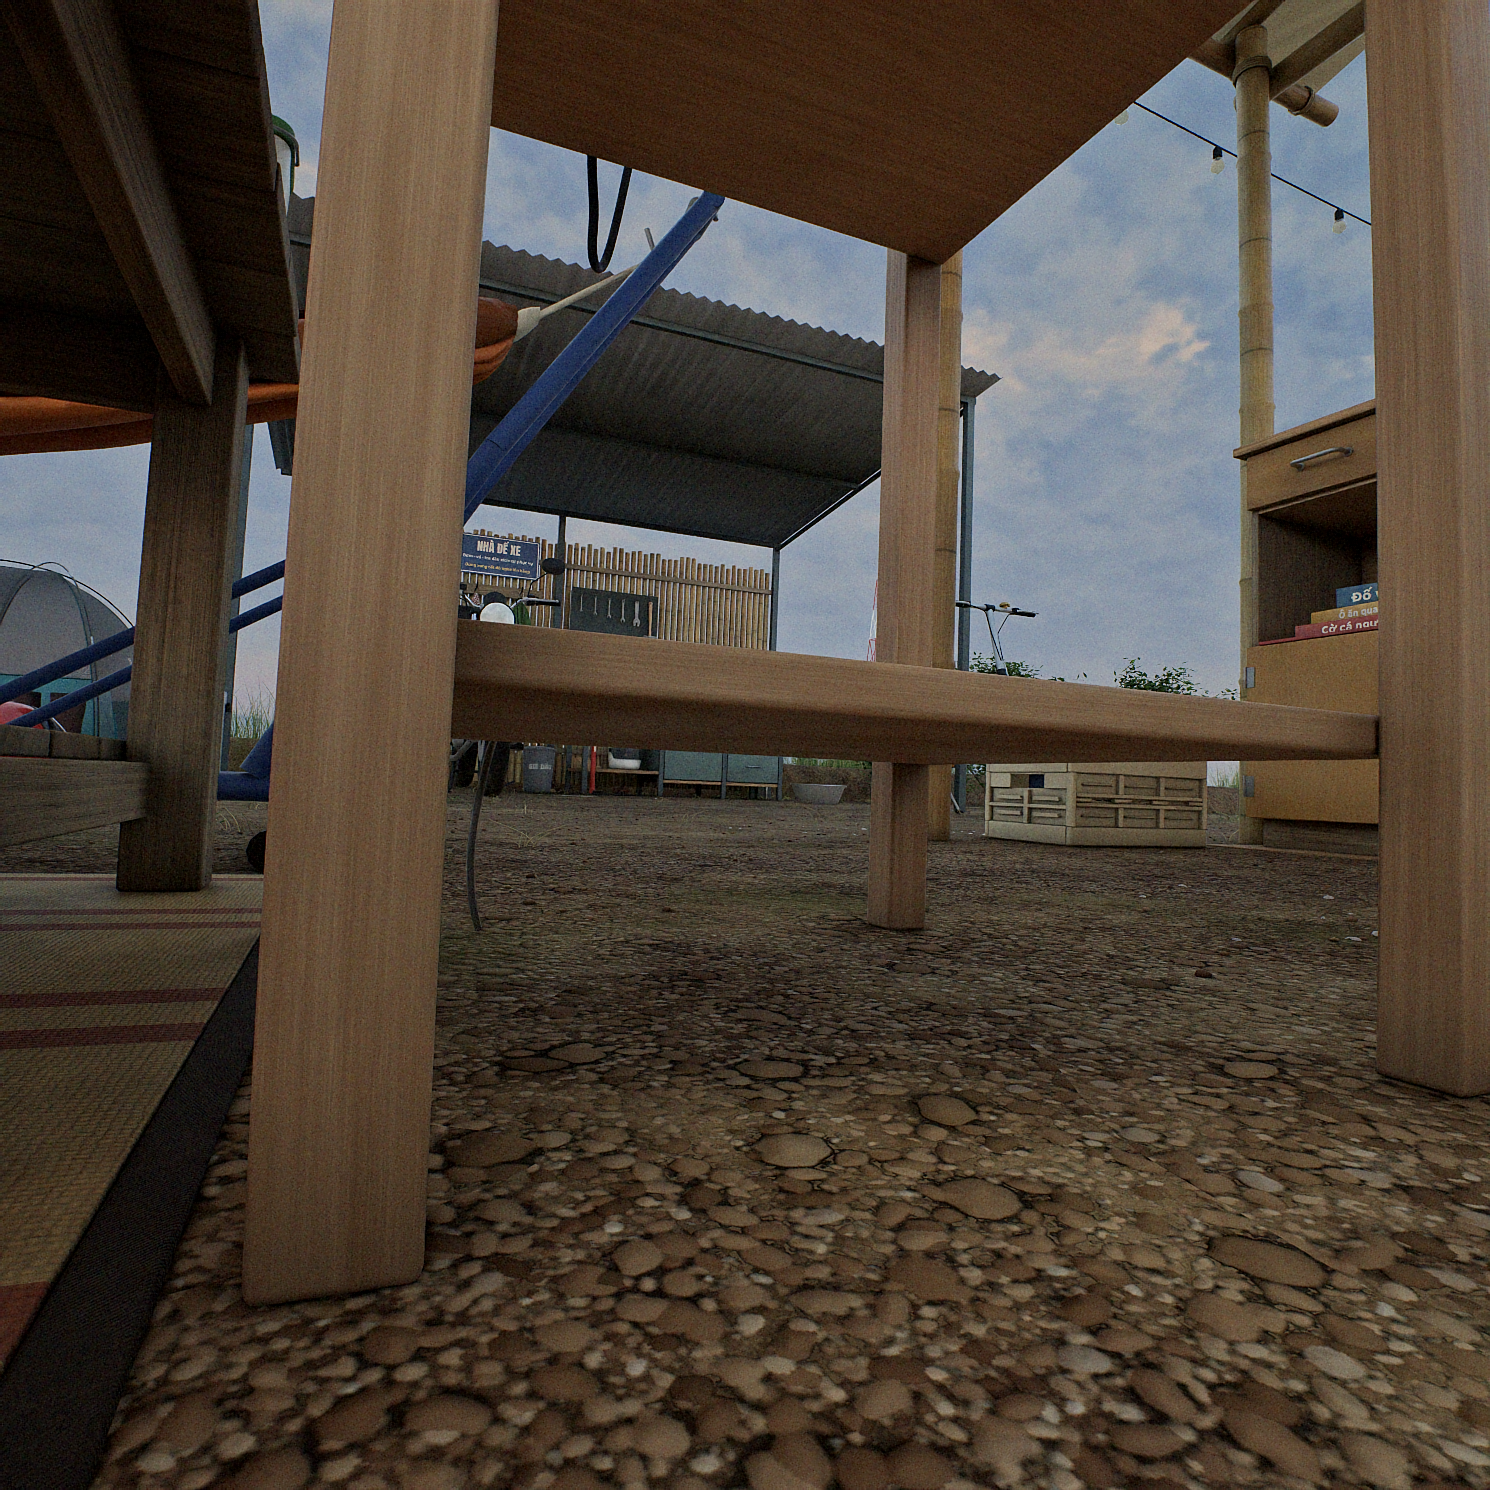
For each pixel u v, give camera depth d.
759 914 0.735
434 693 0.185
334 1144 0.174
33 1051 0.295
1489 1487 0.133
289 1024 0.172
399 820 0.181
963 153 0.584
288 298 0.654
